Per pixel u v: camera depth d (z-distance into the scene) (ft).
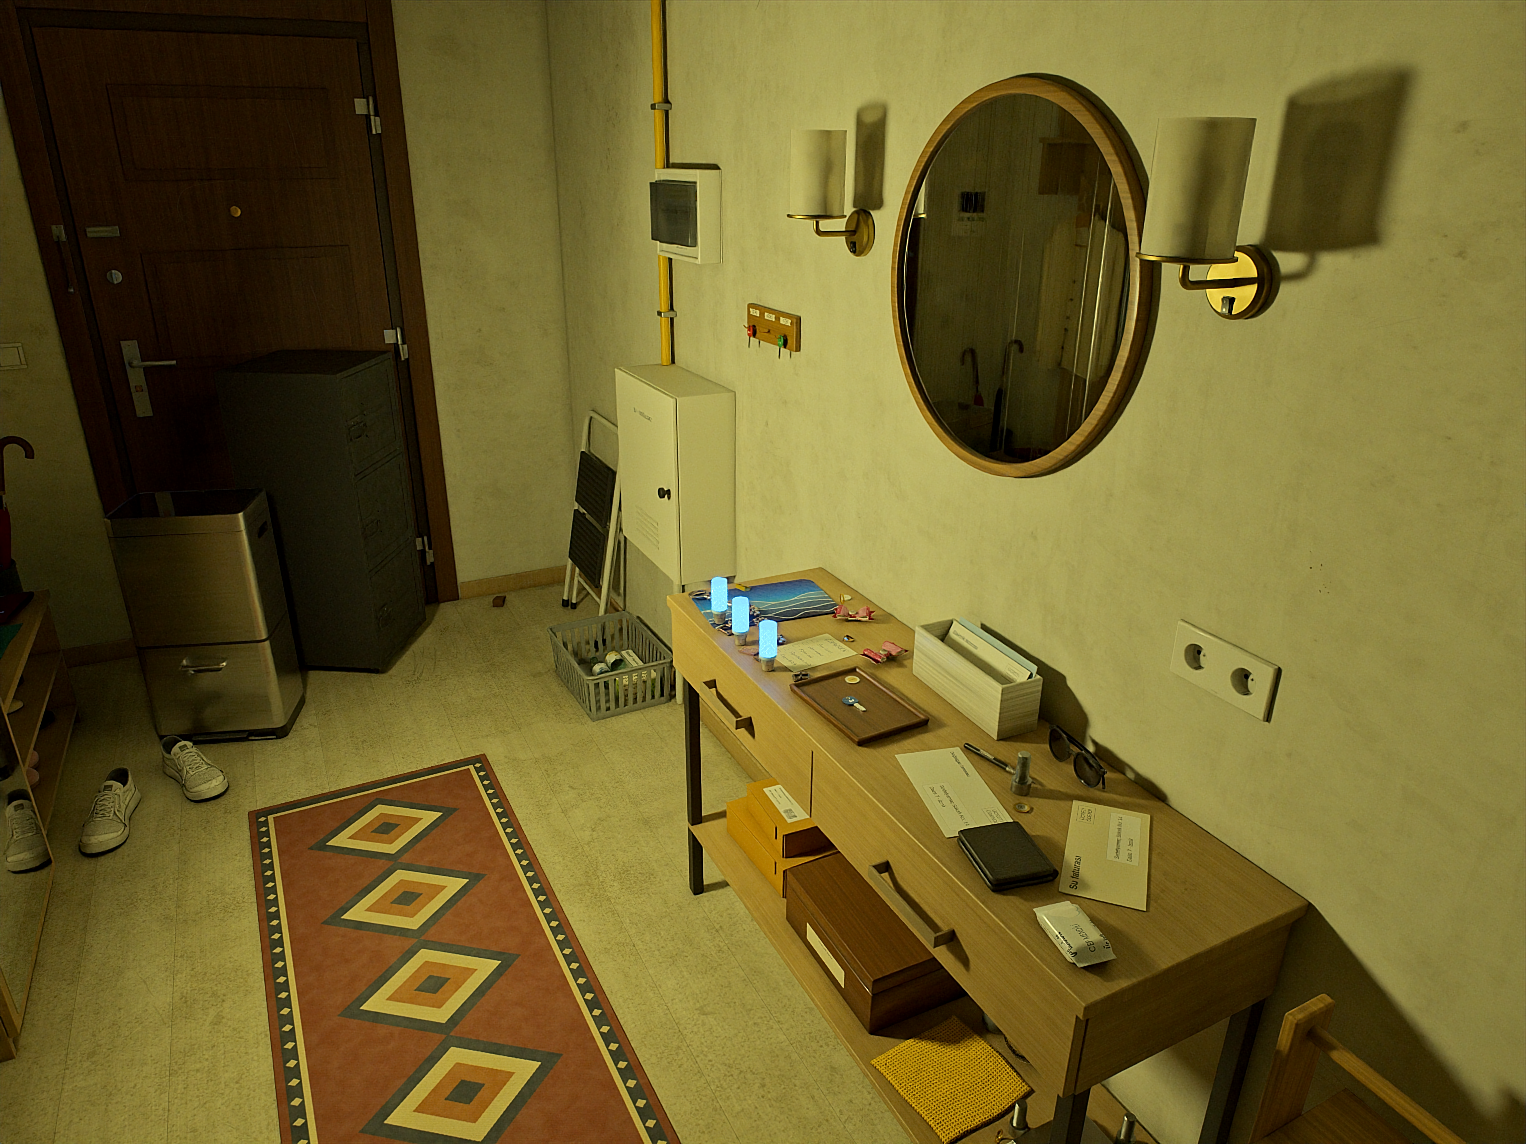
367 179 11.365
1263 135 3.917
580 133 11.231
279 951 7.531
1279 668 4.267
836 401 7.203
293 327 11.521
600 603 12.072
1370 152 3.557
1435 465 3.542
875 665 6.302
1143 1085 5.470
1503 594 3.407
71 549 11.314
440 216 11.882
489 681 11.499
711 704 6.862
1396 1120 4.099
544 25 11.674
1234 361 4.214
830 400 7.276
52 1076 6.474
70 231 10.310
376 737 10.369
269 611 10.021
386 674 11.627
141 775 9.676
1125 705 5.127
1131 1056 4.142
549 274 12.690
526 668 11.799
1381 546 3.772
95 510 11.292
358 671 11.687
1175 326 4.455
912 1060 5.857
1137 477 4.802
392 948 7.581
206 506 9.592
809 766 5.630
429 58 11.260
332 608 11.145
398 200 11.578
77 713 10.519
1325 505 3.951
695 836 7.894
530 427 13.259
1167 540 4.702
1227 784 4.619
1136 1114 5.560
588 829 8.993
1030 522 5.549
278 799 9.350
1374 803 3.969
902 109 5.947
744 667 6.263
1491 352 3.314
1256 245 4.029
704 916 7.975
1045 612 5.562
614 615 11.914
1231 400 4.260
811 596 7.253
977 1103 5.586
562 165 12.011
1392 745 3.862
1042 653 5.643
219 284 11.037
